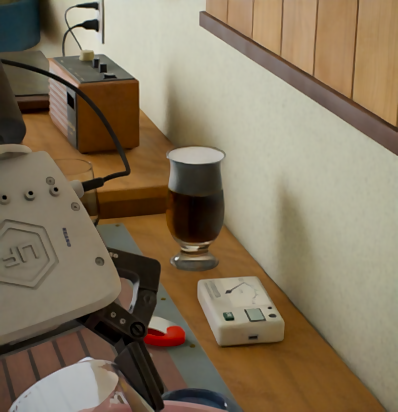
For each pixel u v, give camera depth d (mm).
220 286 1300
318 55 1142
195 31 1632
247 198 1467
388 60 987
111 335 604
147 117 1950
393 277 1058
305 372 1164
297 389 1130
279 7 1238
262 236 1422
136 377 579
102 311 584
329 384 1140
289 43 1219
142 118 1944
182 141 1759
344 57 1079
